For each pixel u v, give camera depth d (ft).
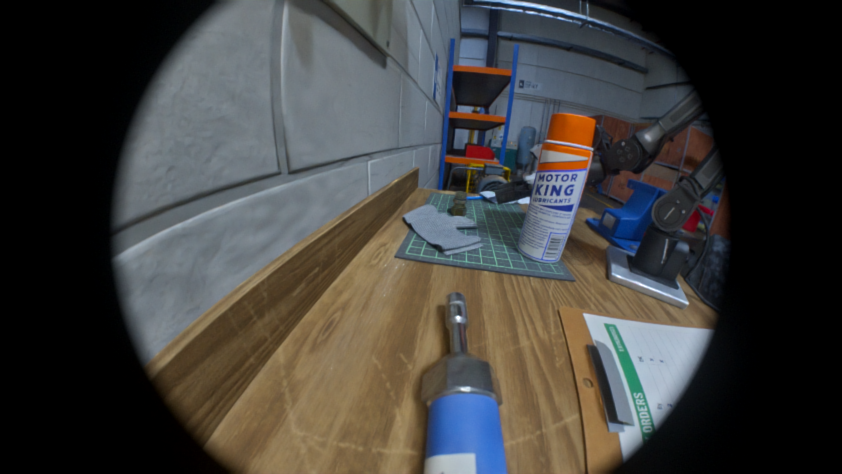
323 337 0.664
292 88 0.581
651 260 0.950
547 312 0.823
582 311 0.807
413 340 0.688
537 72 22.401
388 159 1.629
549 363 0.605
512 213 1.956
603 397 0.456
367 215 1.223
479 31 20.921
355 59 0.895
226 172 0.435
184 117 0.299
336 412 0.453
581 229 1.741
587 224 1.880
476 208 2.017
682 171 12.558
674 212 0.794
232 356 0.420
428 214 1.681
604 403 0.438
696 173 0.685
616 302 0.864
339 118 0.884
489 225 1.640
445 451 0.297
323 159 0.829
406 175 2.027
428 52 2.422
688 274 0.852
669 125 0.760
